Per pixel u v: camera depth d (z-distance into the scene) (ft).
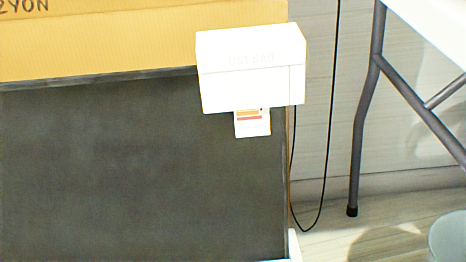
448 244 3.147
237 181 2.839
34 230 2.933
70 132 2.579
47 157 2.655
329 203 4.398
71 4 2.802
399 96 3.939
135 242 3.047
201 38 2.401
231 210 2.959
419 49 3.724
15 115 2.502
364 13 3.536
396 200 4.370
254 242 3.121
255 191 2.890
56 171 2.710
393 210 4.258
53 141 2.602
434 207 4.256
